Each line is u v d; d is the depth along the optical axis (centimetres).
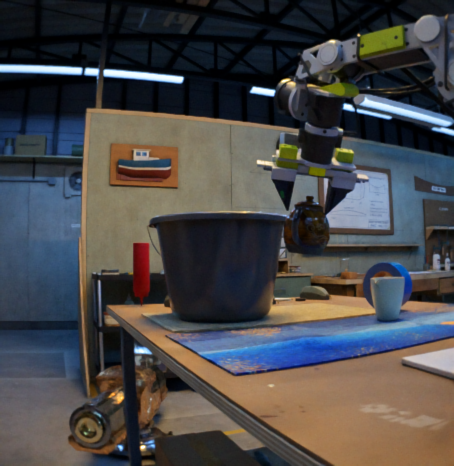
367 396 40.9
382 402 38.5
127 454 183.3
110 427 144.7
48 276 587.6
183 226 95.3
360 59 62.3
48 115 608.5
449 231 482.2
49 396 276.1
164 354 68.0
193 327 91.1
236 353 64.1
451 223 484.7
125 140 344.7
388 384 44.5
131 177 342.3
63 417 236.7
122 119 344.6
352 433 31.5
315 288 158.5
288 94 74.7
